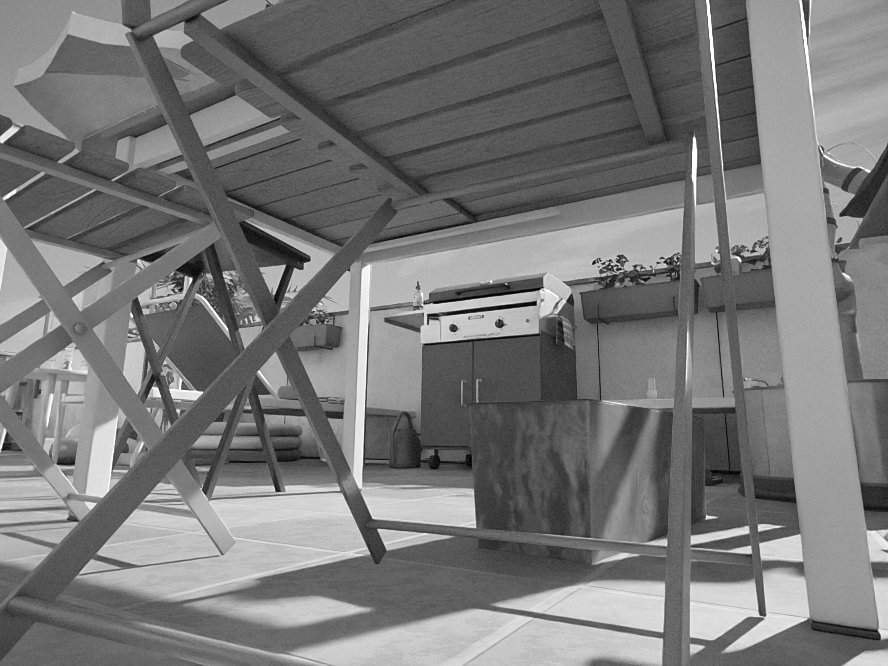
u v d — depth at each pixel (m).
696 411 2.862
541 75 0.490
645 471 0.865
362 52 0.464
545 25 0.432
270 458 1.543
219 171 1.236
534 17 0.424
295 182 1.283
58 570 0.344
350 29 0.439
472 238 1.553
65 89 3.338
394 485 1.853
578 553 0.699
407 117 0.571
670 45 0.458
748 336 2.874
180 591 0.547
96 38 2.701
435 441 2.893
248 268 0.526
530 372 2.696
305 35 0.446
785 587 0.594
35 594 0.333
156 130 1.108
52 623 0.301
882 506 1.309
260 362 0.499
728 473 2.800
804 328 0.495
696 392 2.951
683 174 1.269
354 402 1.648
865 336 2.634
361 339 1.693
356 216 1.472
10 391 2.657
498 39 0.447
